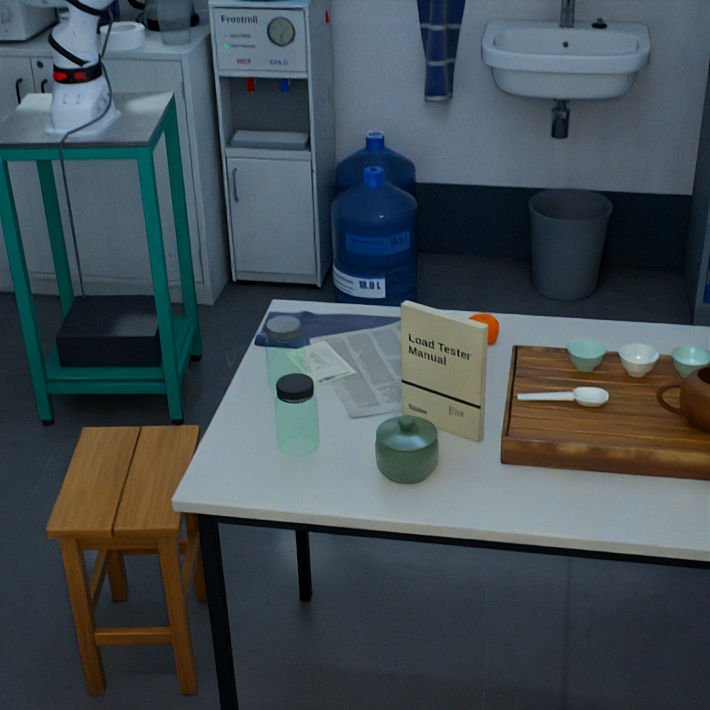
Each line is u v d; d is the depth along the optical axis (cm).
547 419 181.6
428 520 167.7
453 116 386.7
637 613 254.7
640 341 210.4
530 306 378.0
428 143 393.1
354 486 175.1
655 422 179.7
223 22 348.0
